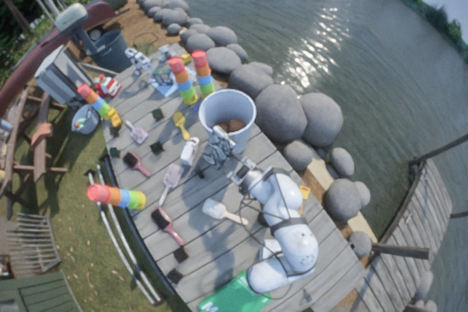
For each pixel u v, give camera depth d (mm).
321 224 751
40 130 1081
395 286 893
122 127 969
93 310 829
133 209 781
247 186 503
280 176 427
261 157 887
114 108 1035
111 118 1002
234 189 827
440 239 959
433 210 1137
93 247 1117
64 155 1477
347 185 1236
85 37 1070
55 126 1660
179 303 988
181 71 759
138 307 934
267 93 1421
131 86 1109
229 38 2157
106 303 898
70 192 1309
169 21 2324
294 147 1381
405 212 1187
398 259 1002
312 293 612
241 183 532
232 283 606
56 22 661
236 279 618
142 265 1102
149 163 877
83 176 1383
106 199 522
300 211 734
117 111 1023
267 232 748
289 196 368
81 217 1218
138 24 2598
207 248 720
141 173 855
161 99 1042
